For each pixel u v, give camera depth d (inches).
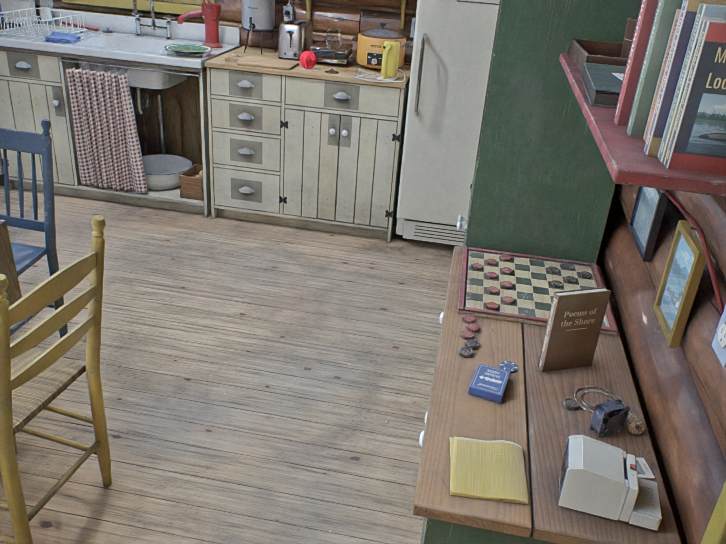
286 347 114.18
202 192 159.79
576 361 57.72
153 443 91.49
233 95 146.73
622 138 38.65
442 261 148.30
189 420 96.10
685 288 46.87
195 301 125.68
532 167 74.75
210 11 155.25
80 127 156.17
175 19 168.20
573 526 42.25
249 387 103.77
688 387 50.31
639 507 42.39
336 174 150.19
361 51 148.72
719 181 32.69
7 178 100.84
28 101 156.22
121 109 152.62
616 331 62.89
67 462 87.36
